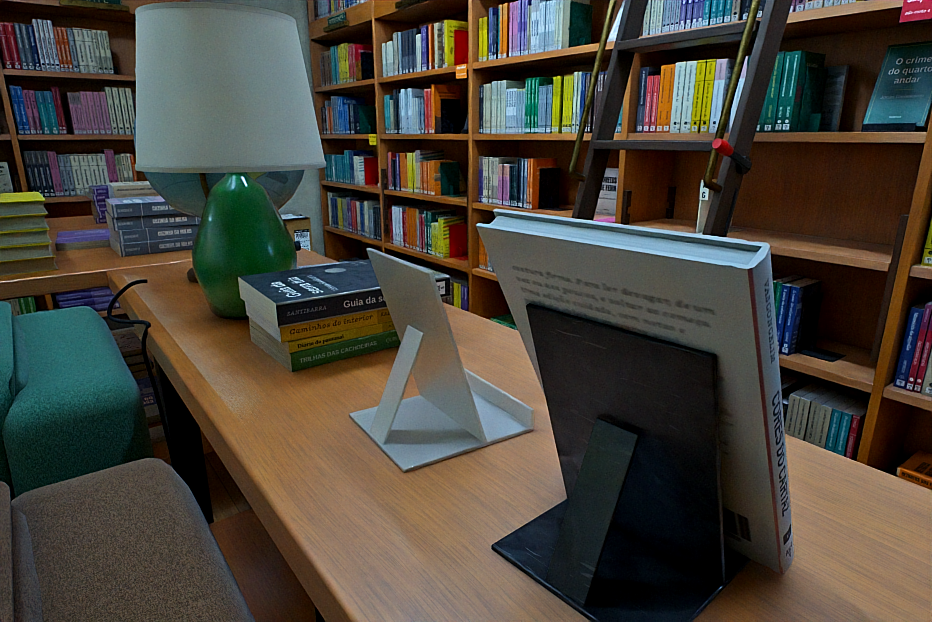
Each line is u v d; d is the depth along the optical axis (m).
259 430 0.550
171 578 0.422
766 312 0.251
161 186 1.018
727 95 1.243
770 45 1.273
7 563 0.393
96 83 3.257
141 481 0.540
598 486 0.348
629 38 1.575
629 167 2.056
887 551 0.389
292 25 0.807
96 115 3.088
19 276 1.242
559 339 0.352
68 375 0.780
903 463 1.596
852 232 1.764
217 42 0.727
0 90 3.025
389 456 0.505
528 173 2.473
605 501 0.343
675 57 2.066
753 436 0.298
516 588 0.358
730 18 1.692
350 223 3.932
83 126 3.061
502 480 0.470
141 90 0.760
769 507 0.327
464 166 3.241
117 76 3.073
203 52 0.725
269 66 0.764
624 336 0.311
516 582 0.363
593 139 1.595
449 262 3.017
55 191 3.051
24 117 2.911
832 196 1.791
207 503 1.320
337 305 0.691
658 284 0.274
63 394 0.731
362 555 0.386
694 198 2.161
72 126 3.074
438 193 3.082
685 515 0.347
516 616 0.337
